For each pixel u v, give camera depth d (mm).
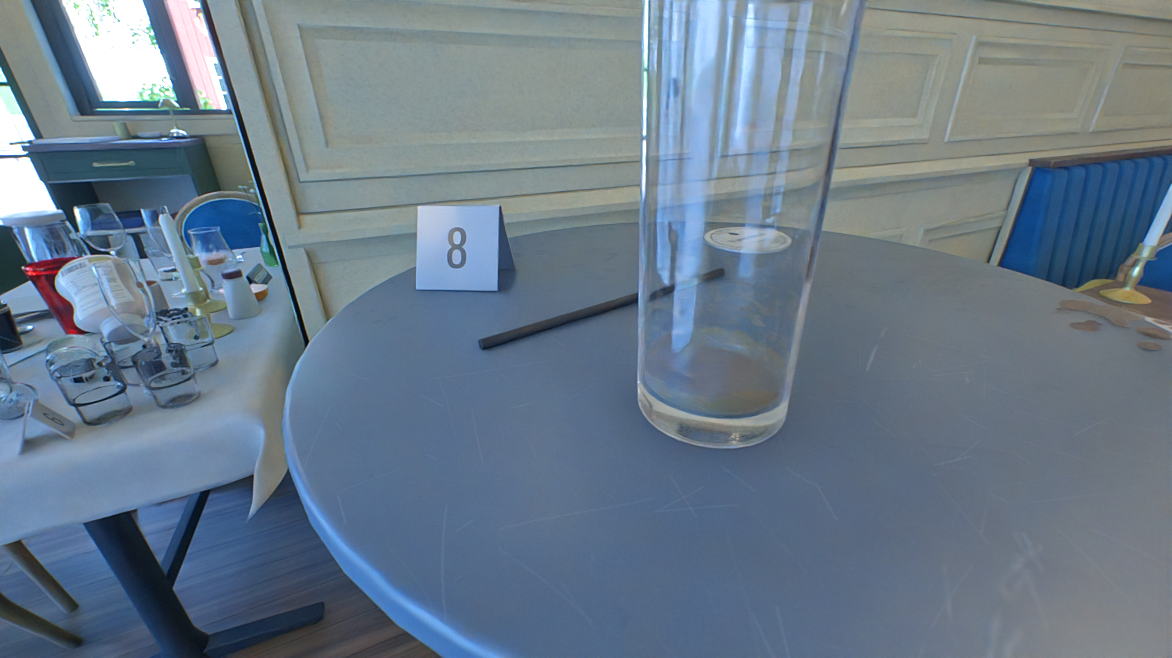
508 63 886
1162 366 229
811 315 291
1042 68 1571
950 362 235
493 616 120
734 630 116
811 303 309
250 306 1087
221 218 1990
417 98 845
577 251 431
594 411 201
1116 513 148
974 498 154
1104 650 111
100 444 671
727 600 123
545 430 190
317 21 743
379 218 876
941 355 242
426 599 125
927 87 1372
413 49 816
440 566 133
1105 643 112
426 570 132
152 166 2467
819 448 177
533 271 379
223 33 694
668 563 133
